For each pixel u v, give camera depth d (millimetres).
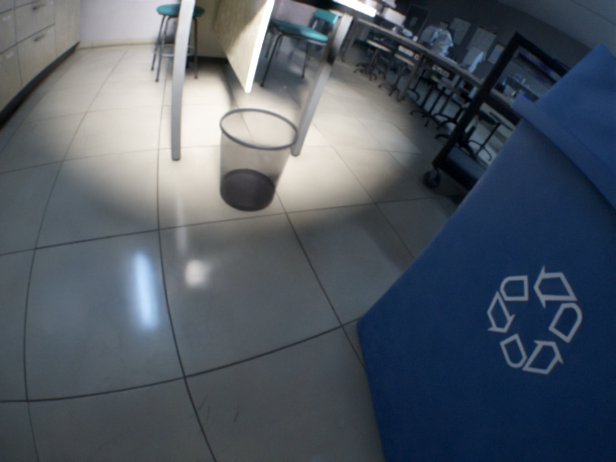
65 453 215
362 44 7708
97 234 593
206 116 1209
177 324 553
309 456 451
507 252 310
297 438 475
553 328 224
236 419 460
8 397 196
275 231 875
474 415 299
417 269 499
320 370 614
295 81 2051
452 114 4001
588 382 160
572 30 2685
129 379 413
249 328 625
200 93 1367
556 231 240
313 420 517
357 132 1699
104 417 326
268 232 861
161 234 695
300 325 683
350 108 2009
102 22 1364
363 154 1498
